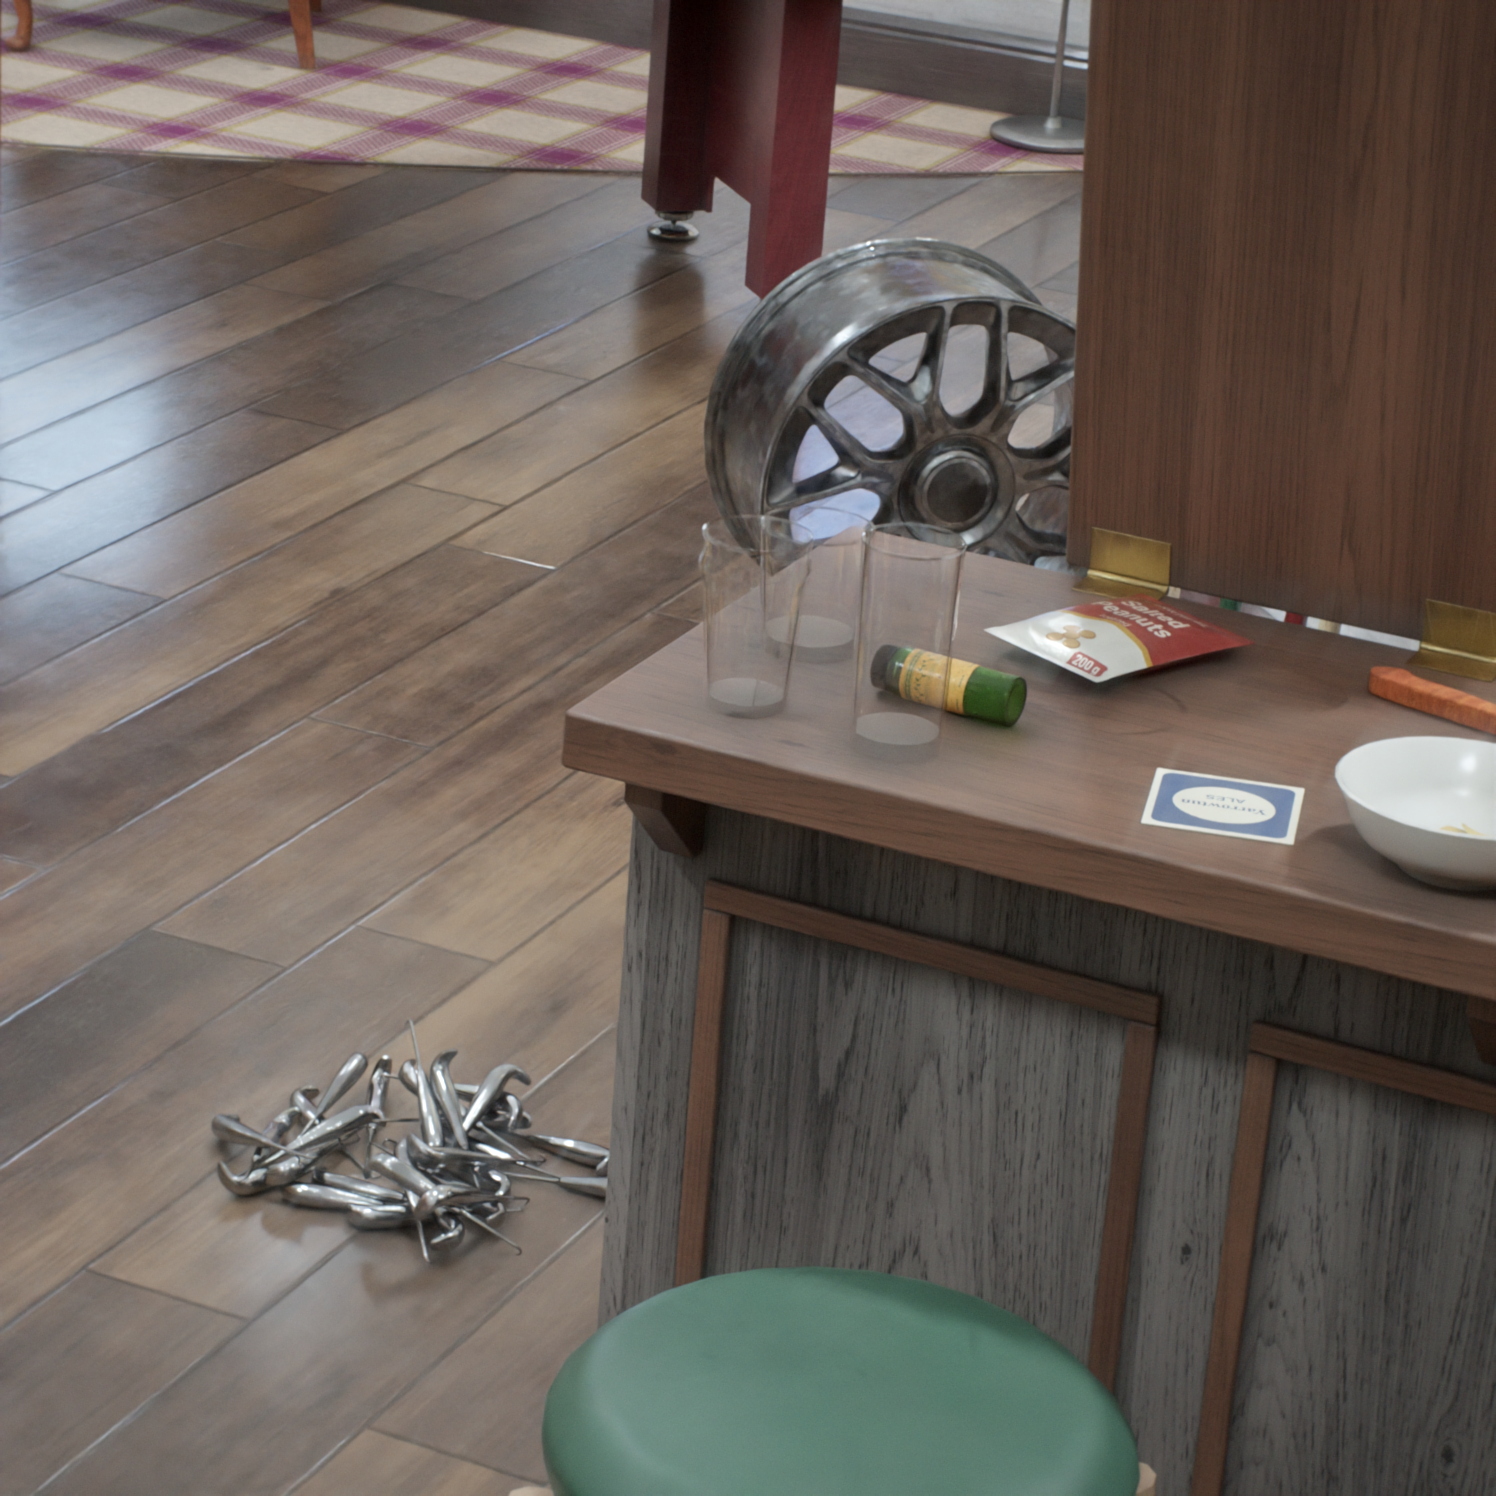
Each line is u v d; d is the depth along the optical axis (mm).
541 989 4487
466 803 4944
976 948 2691
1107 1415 2444
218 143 7716
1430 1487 2676
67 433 6113
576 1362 2466
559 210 7477
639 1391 2418
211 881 4686
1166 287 2849
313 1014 4392
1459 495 2825
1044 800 2590
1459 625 2871
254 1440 3615
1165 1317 2722
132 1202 3989
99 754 5002
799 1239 2828
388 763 5041
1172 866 2518
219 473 5996
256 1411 3658
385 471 6058
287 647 5375
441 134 7902
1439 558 2855
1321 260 2788
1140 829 2558
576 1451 2385
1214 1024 2639
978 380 6692
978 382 6682
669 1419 2391
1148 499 2935
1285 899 2492
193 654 5329
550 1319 3841
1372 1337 2661
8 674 5220
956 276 5392
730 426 5449
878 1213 2794
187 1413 3648
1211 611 2934
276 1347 3761
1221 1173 2671
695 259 7240
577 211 7479
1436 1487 2675
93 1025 4332
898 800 2586
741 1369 2444
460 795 4965
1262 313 2826
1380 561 2876
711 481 5533
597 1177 4061
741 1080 2808
